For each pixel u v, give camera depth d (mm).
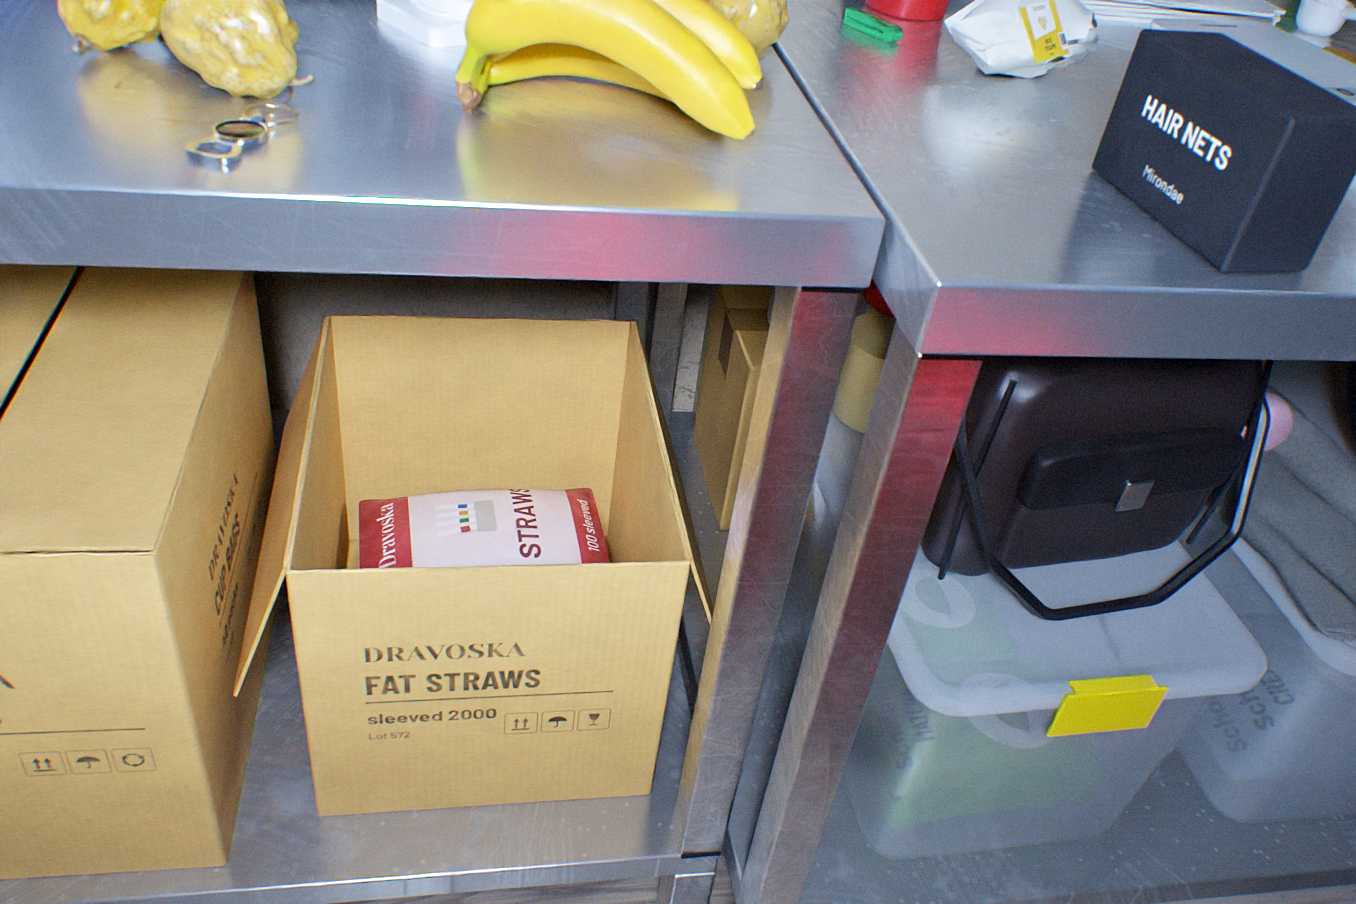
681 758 1086
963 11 842
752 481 747
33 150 563
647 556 1043
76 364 863
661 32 607
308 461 910
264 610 840
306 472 897
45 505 739
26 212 544
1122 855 1062
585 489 1245
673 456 1121
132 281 966
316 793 968
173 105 626
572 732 972
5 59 647
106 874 923
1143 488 881
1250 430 933
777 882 921
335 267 588
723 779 938
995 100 811
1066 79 872
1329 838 1108
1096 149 756
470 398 1166
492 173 608
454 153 623
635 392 1109
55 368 856
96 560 718
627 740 992
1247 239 610
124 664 779
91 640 760
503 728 954
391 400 1151
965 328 593
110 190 544
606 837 1008
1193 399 875
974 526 859
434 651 880
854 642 745
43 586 725
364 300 1512
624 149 657
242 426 992
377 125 639
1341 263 656
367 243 583
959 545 915
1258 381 899
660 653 927
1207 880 1052
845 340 676
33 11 712
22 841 882
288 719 1065
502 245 596
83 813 871
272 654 1124
